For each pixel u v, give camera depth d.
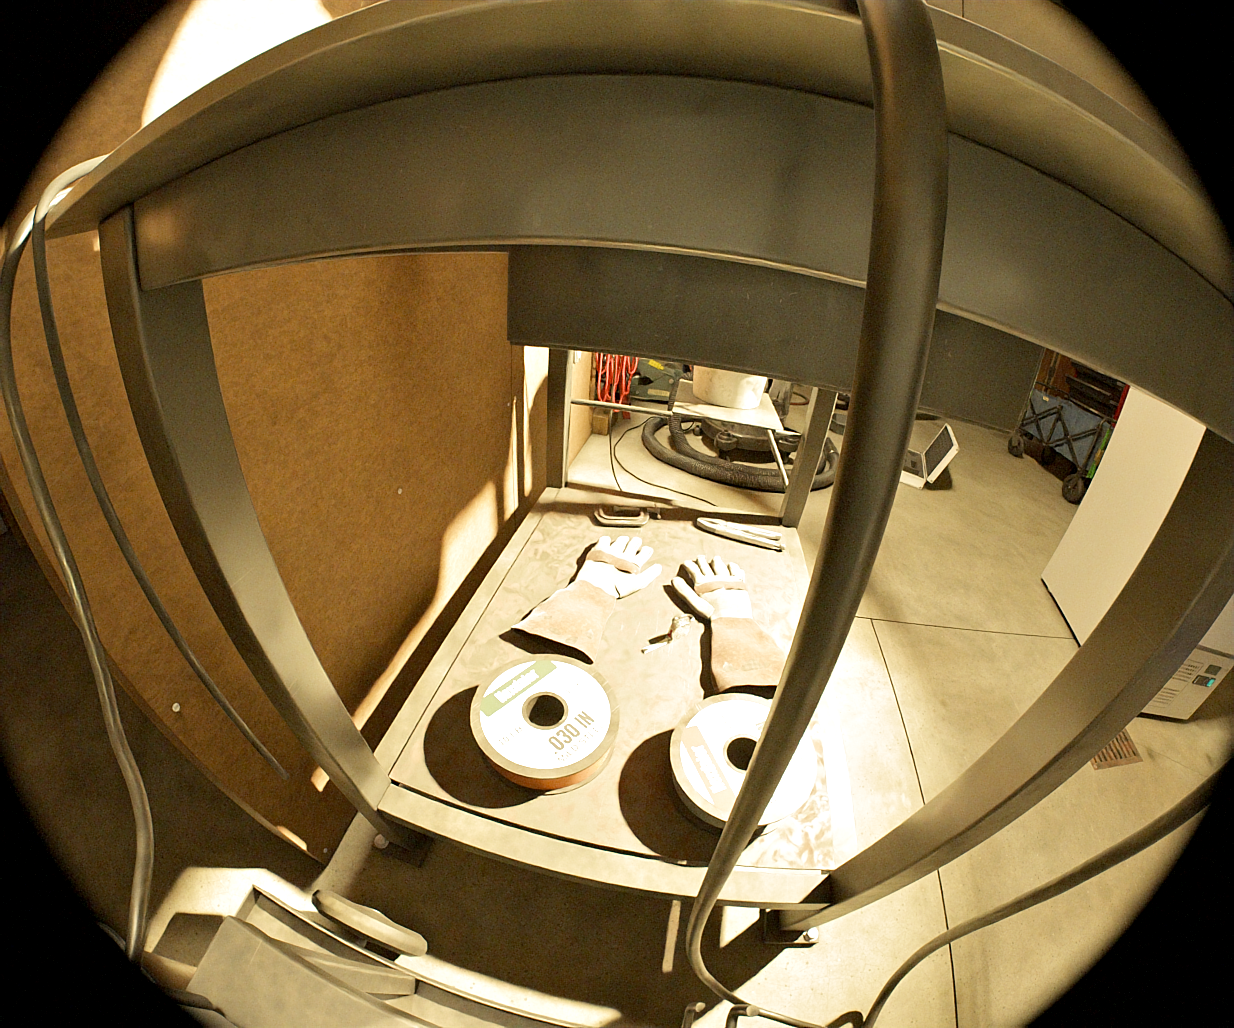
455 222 0.113
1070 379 2.646
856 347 0.299
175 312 0.170
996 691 0.851
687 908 0.505
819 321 0.296
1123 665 0.147
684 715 0.559
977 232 0.085
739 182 0.096
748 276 0.292
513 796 0.485
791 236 0.100
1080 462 1.918
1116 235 0.069
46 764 0.368
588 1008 0.365
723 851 0.137
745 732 0.536
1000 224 0.082
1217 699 0.611
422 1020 0.123
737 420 1.066
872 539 0.067
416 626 0.755
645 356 0.343
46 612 0.670
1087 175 0.058
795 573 0.943
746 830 0.123
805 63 0.066
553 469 1.165
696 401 1.170
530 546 0.952
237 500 0.246
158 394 0.172
